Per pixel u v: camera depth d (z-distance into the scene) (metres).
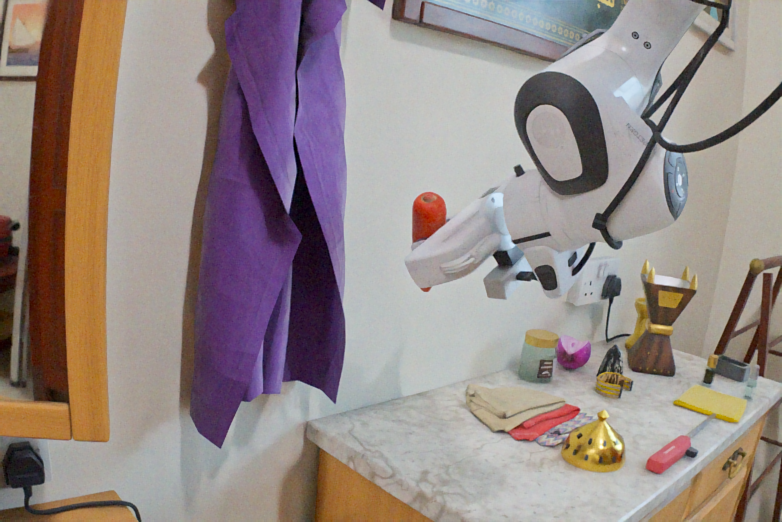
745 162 1.878
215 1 0.709
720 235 1.912
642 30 0.594
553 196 0.627
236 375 0.743
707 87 1.646
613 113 0.559
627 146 0.560
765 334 1.413
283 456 0.923
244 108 0.704
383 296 0.989
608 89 0.568
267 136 0.695
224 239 0.720
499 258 0.738
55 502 0.680
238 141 0.709
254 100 0.693
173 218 0.739
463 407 1.038
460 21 0.941
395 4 0.875
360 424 0.940
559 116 0.562
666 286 1.228
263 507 0.917
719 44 1.666
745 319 1.903
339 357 0.869
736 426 1.026
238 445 0.866
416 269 0.694
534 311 1.268
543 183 0.639
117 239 0.696
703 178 1.727
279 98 0.692
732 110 1.809
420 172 0.986
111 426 0.731
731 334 1.484
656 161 0.551
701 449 0.933
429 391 1.090
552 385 1.168
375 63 0.886
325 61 0.760
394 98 0.922
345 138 0.881
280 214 0.753
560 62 0.592
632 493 0.796
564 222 0.627
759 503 1.849
